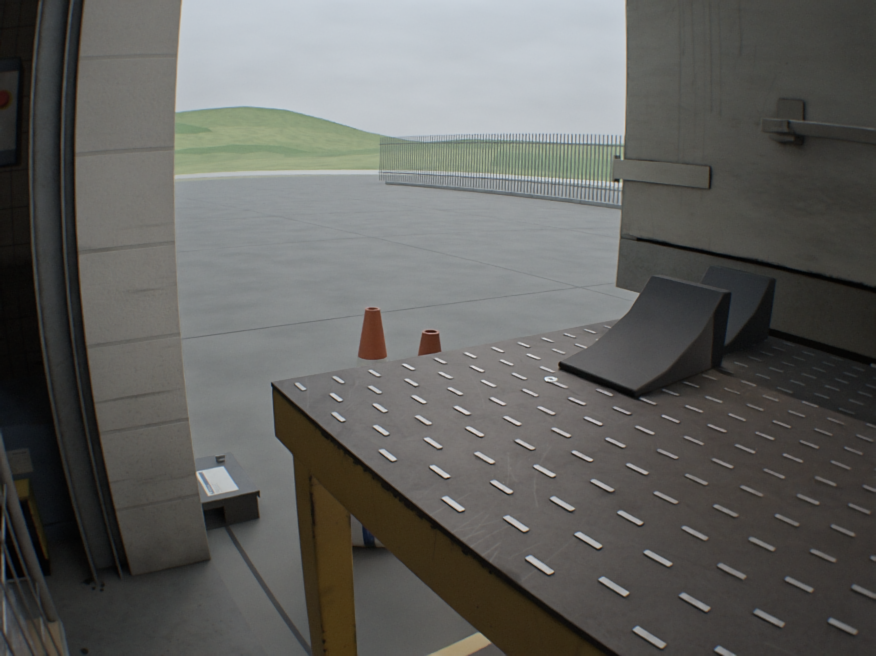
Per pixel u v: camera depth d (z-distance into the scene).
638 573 0.340
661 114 1.306
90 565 1.225
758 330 0.833
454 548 0.389
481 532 0.391
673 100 1.270
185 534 1.365
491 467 0.482
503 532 0.391
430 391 0.642
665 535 0.379
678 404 0.612
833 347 1.124
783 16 0.983
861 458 0.463
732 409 0.595
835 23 0.887
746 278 0.858
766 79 1.058
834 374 0.701
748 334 0.814
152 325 1.224
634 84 1.354
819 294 1.066
